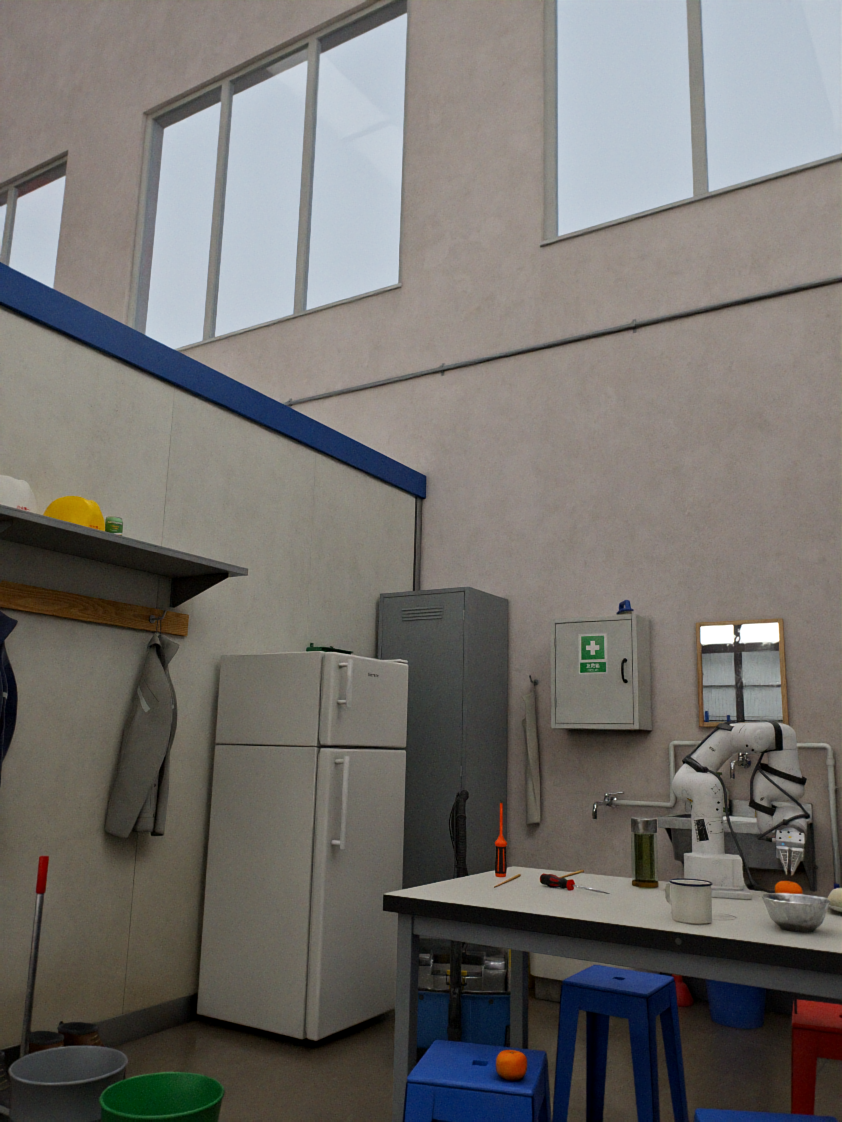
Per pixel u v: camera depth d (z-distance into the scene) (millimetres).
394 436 5649
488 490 5217
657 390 4777
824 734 4059
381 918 3669
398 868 3800
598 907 2065
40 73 8714
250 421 4203
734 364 4583
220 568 3493
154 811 3432
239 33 7196
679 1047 2607
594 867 4501
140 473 3622
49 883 3130
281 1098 2844
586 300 5100
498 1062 1790
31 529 2922
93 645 3364
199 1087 2183
